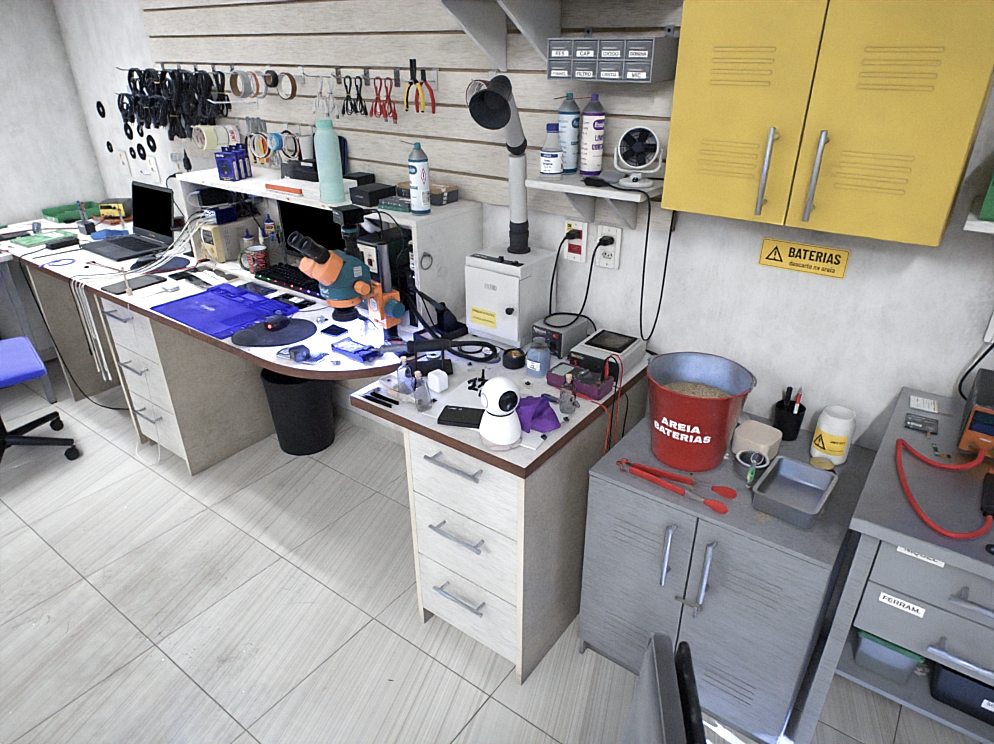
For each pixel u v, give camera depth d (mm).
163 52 2786
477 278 1912
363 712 1719
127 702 1749
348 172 2380
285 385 2603
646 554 1559
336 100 2279
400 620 1992
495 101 1566
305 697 1759
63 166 3444
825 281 1559
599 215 1833
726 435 1506
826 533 1362
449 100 1992
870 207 1235
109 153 3448
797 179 1292
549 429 1499
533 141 1871
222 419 2703
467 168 2049
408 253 2160
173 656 1879
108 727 1685
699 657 1582
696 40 1307
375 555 2245
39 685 1796
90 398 3248
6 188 3269
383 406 1646
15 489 2587
